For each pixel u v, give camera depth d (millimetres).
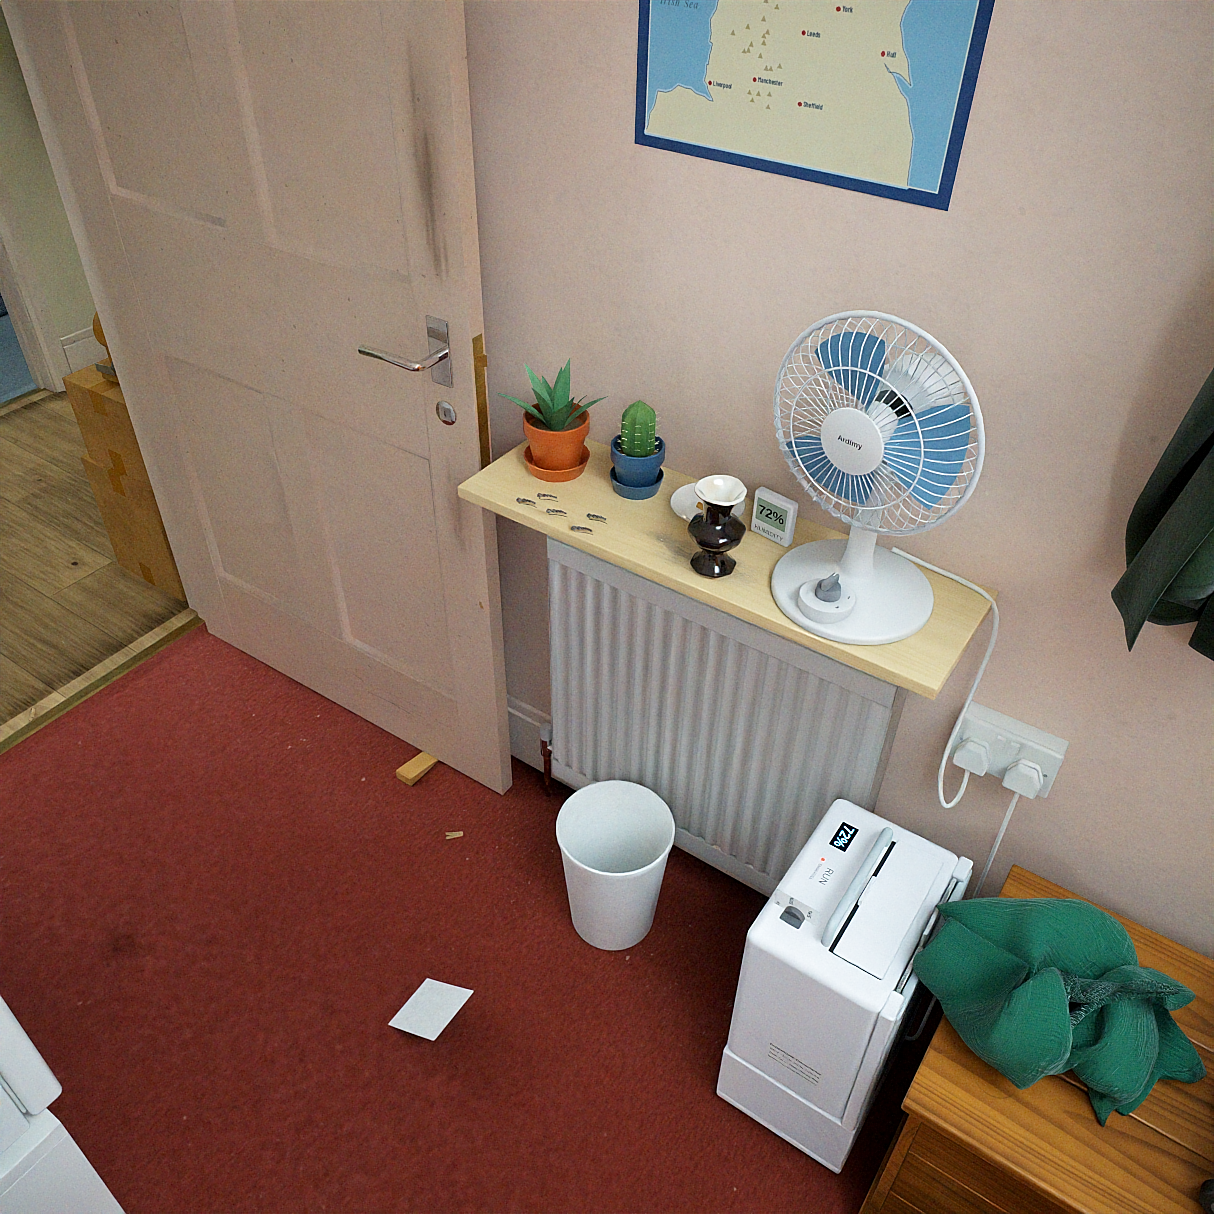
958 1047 1304
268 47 1458
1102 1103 1233
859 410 1126
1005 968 1271
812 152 1211
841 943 1373
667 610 1622
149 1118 1668
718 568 1380
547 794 2187
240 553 2286
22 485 3073
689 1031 1796
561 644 1828
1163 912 1500
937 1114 1239
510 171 1476
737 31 1187
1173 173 1017
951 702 1522
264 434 1982
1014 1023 1196
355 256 1584
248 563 2289
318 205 1570
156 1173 1604
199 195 1714
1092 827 1493
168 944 1910
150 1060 1741
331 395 1783
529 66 1369
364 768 2245
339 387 1758
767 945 1384
